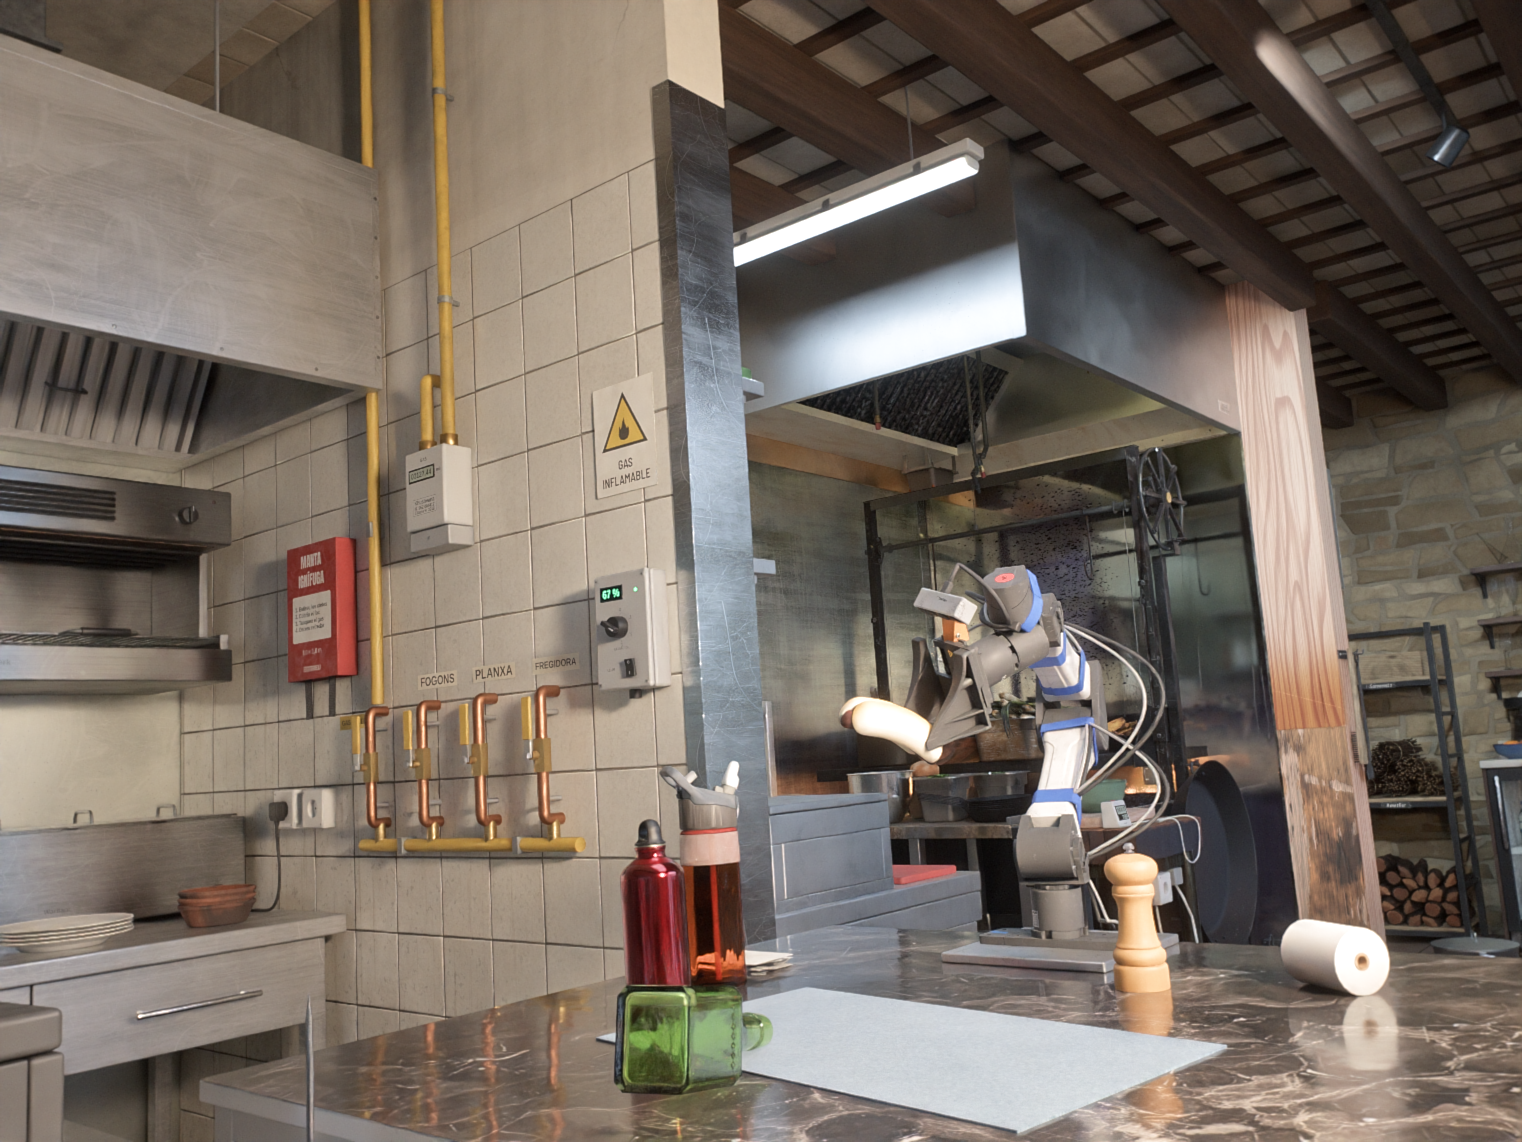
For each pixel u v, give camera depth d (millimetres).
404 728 2464
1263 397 5144
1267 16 3197
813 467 5476
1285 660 5018
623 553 2214
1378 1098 895
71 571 3028
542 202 2425
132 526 2788
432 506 2465
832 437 5345
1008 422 5892
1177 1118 878
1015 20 3149
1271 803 5022
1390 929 6497
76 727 3020
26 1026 885
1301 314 5181
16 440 2897
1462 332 6062
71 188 2241
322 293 2609
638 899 1324
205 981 2429
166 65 3186
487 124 2555
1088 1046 1086
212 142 2464
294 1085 1135
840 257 4231
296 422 2894
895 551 5913
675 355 2161
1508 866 6018
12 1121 870
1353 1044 1046
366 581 2720
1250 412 5174
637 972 1313
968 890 2638
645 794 2139
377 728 2612
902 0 2787
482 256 2534
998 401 5930
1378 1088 919
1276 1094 920
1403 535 6967
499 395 2468
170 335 2343
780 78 3161
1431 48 3442
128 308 2291
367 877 2643
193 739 3165
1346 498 7176
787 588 5236
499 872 2370
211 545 2939
